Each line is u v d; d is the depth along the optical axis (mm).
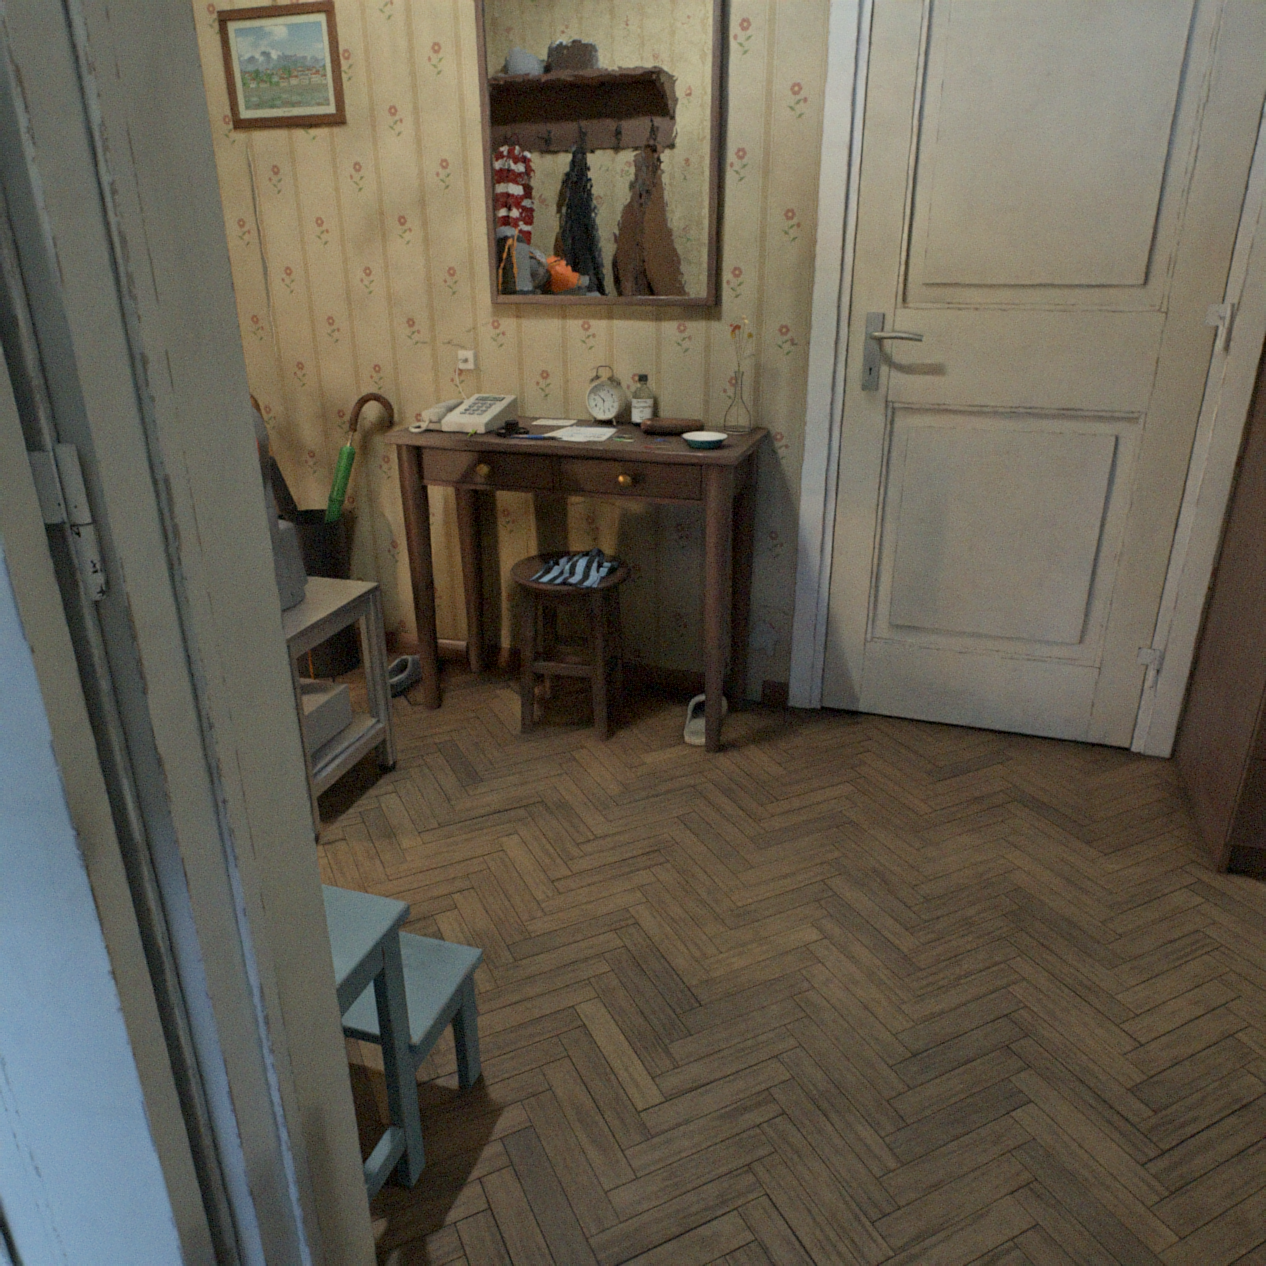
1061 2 2021
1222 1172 1368
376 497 2982
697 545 2699
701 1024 1635
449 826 2200
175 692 701
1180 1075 1529
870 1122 1449
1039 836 2152
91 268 595
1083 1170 1372
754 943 1825
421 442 2432
